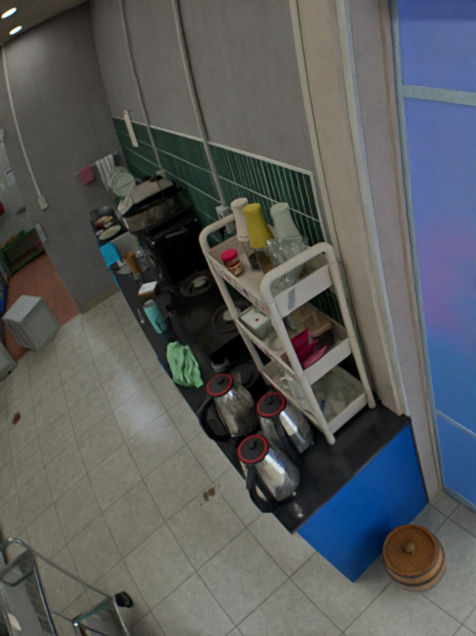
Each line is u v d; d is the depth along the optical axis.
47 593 1.172
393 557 1.496
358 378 1.613
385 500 1.618
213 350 1.563
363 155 0.863
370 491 1.482
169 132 1.711
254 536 1.830
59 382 2.516
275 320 0.997
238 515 1.913
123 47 1.722
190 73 1.221
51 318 2.927
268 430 1.231
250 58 0.946
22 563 0.768
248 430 1.344
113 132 2.909
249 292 1.032
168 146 1.829
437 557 1.507
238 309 1.753
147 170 2.515
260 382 1.578
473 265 1.002
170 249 1.987
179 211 1.890
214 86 1.161
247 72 0.990
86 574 1.404
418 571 1.444
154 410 2.418
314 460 1.335
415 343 1.340
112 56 2.001
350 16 0.676
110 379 2.603
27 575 0.739
